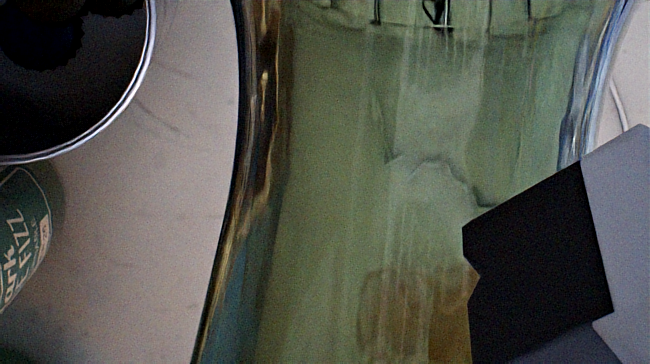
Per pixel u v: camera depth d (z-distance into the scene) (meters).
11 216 0.415
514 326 0.070
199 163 0.474
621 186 0.074
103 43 0.459
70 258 0.478
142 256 0.479
